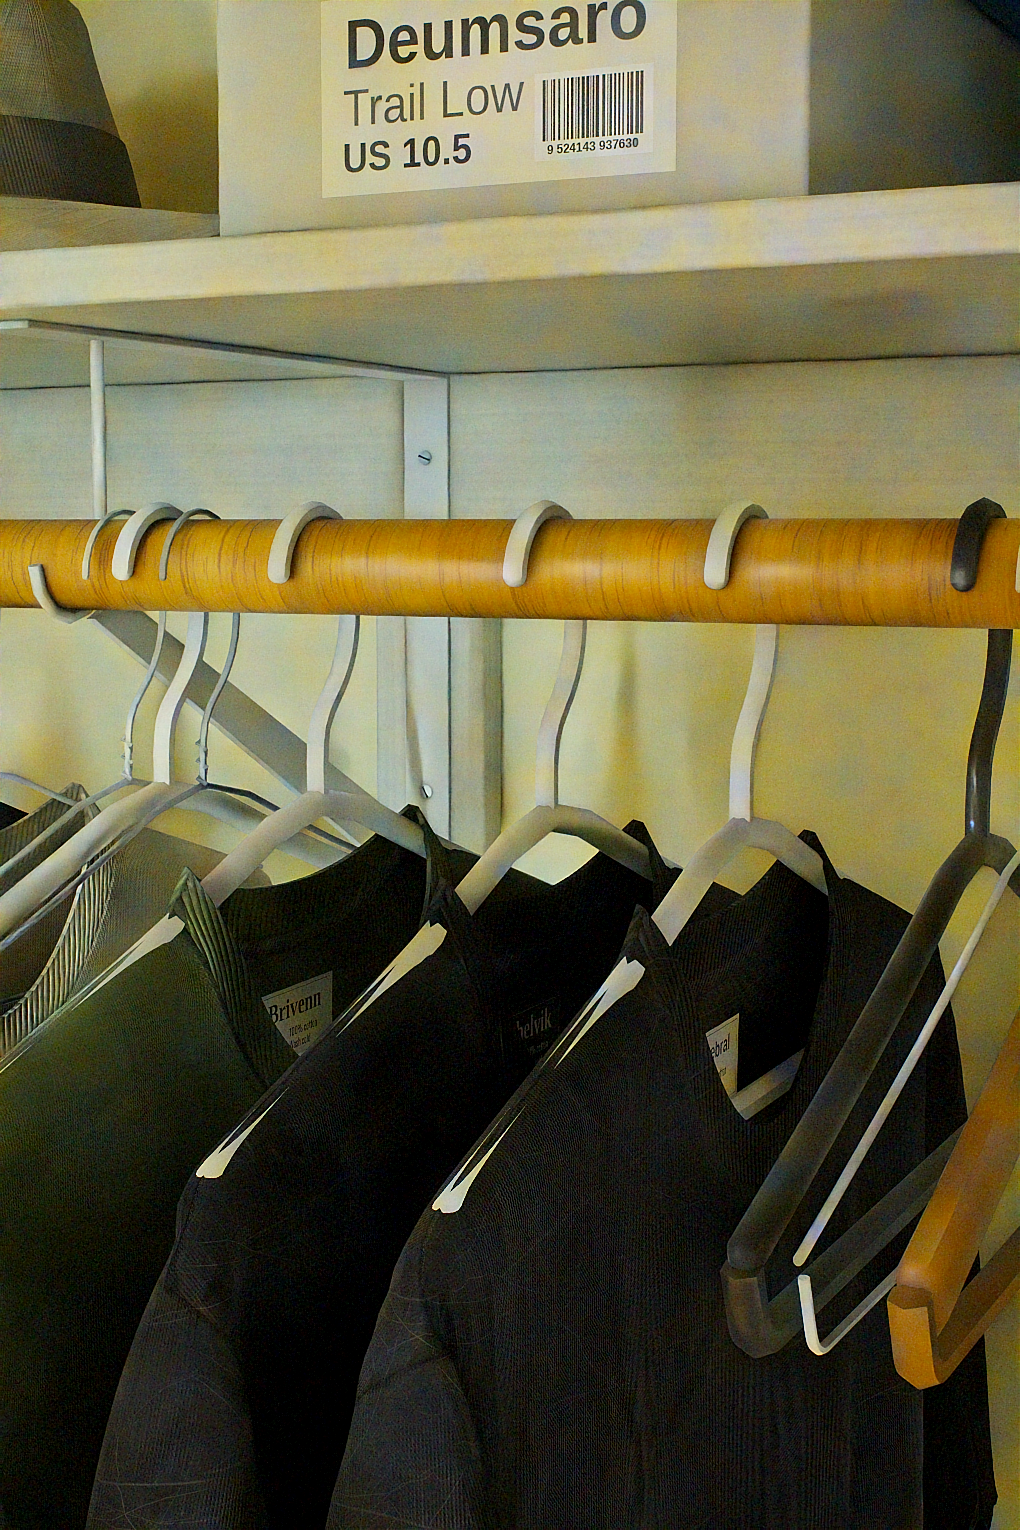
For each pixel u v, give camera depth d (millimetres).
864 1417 835
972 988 978
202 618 814
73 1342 650
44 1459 642
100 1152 654
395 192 684
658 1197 627
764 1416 713
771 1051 776
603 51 649
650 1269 625
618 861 795
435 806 1067
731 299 704
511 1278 545
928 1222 496
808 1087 738
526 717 1065
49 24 891
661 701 1032
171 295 705
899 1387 847
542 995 766
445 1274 524
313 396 1079
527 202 665
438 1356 515
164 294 706
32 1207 628
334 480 1078
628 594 698
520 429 1031
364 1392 523
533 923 750
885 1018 579
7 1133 617
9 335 839
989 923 972
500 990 684
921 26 717
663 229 628
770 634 716
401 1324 521
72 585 796
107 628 833
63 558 794
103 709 1177
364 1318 615
